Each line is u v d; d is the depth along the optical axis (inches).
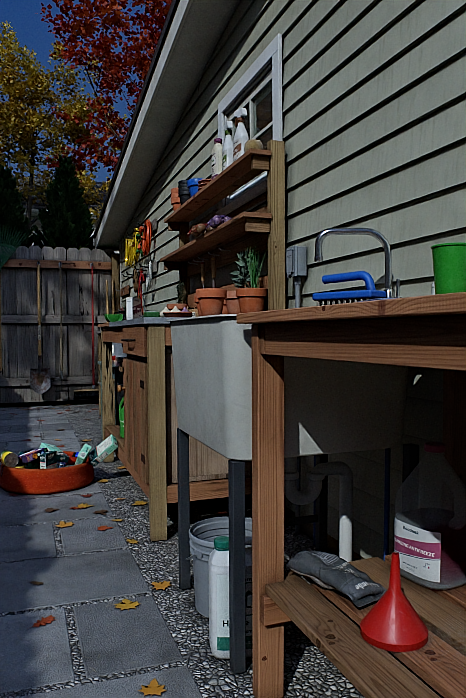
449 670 34.98
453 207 58.15
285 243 95.84
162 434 87.64
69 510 103.29
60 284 255.10
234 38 117.68
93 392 260.75
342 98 78.47
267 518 47.95
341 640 38.91
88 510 103.31
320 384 53.76
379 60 69.26
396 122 66.49
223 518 70.93
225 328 51.23
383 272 69.88
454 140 57.32
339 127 78.55
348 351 34.41
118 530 92.73
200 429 60.53
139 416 92.52
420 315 27.28
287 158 94.58
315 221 86.19
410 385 65.31
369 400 55.79
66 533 91.16
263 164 92.26
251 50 109.59
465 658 36.27
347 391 54.84
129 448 102.47
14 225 270.48
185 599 68.46
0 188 270.62
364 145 72.86
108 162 517.41
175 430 89.90
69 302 260.91
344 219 78.03
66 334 260.93
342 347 35.06
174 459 90.00
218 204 126.26
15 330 253.33
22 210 275.93
